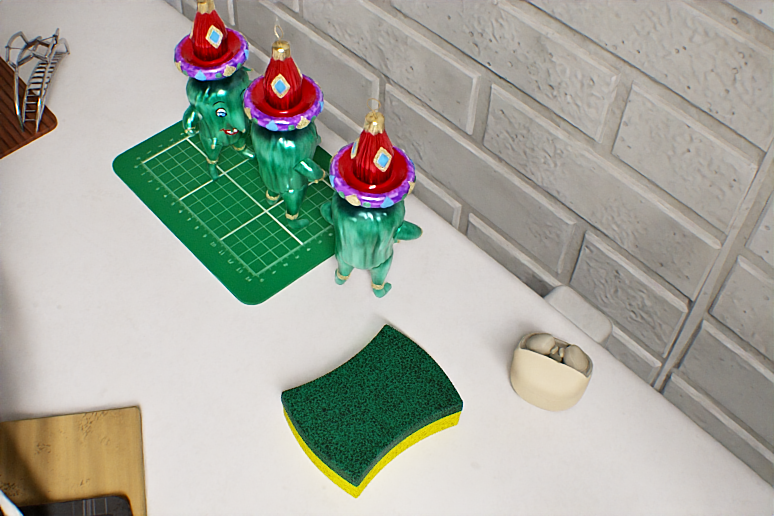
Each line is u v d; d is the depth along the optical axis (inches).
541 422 20.44
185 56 21.97
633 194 23.99
